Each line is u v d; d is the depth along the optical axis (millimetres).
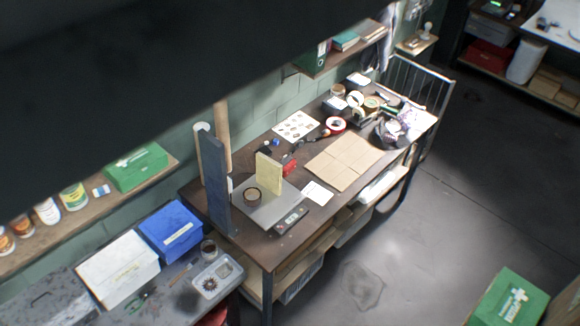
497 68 4528
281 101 2701
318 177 2492
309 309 2868
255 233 2210
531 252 3253
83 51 283
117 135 289
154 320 1956
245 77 351
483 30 4382
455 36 4554
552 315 1309
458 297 2974
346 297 2939
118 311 1976
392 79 3871
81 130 275
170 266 2147
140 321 1949
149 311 1984
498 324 1346
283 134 2723
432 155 3920
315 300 2914
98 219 2049
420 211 3475
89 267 1970
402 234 3314
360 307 2894
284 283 2596
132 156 1858
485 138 4114
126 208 2156
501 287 1436
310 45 393
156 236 2102
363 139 2717
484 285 3046
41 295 1738
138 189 1844
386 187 3154
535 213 3515
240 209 2246
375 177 2533
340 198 2394
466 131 4170
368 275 3061
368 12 440
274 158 2578
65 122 268
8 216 251
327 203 2365
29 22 269
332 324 2805
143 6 316
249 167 2519
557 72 4678
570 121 4359
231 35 341
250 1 351
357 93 2878
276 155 2596
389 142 2714
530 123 4303
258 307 2503
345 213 2962
